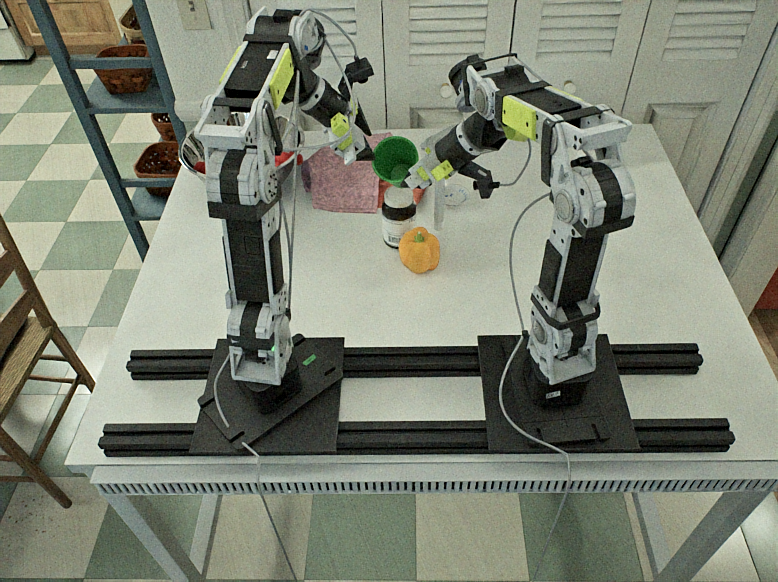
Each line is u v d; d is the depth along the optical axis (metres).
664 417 1.046
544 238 1.350
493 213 1.411
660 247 1.321
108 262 2.608
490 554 1.759
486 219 1.398
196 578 1.490
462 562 1.746
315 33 0.951
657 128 1.765
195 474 1.005
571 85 1.632
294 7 1.533
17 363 1.689
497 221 1.392
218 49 1.596
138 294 1.274
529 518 1.825
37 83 3.647
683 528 1.792
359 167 1.516
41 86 3.622
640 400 1.070
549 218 1.394
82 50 3.832
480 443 0.984
